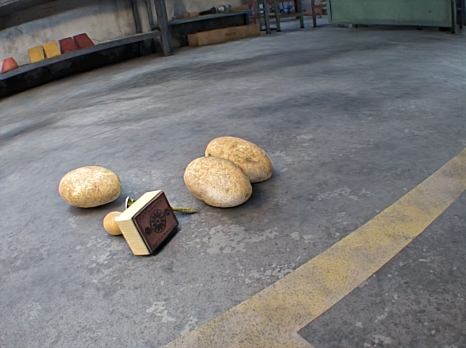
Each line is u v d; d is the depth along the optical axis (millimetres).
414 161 519
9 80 2441
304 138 664
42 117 1261
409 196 432
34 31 2437
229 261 373
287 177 530
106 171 513
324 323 279
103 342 284
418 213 396
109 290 349
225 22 3398
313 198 465
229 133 746
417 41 1894
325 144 625
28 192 613
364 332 262
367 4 2598
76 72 2754
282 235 402
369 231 382
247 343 271
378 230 381
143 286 351
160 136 795
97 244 431
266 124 768
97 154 748
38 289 356
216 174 444
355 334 262
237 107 928
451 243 336
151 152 708
